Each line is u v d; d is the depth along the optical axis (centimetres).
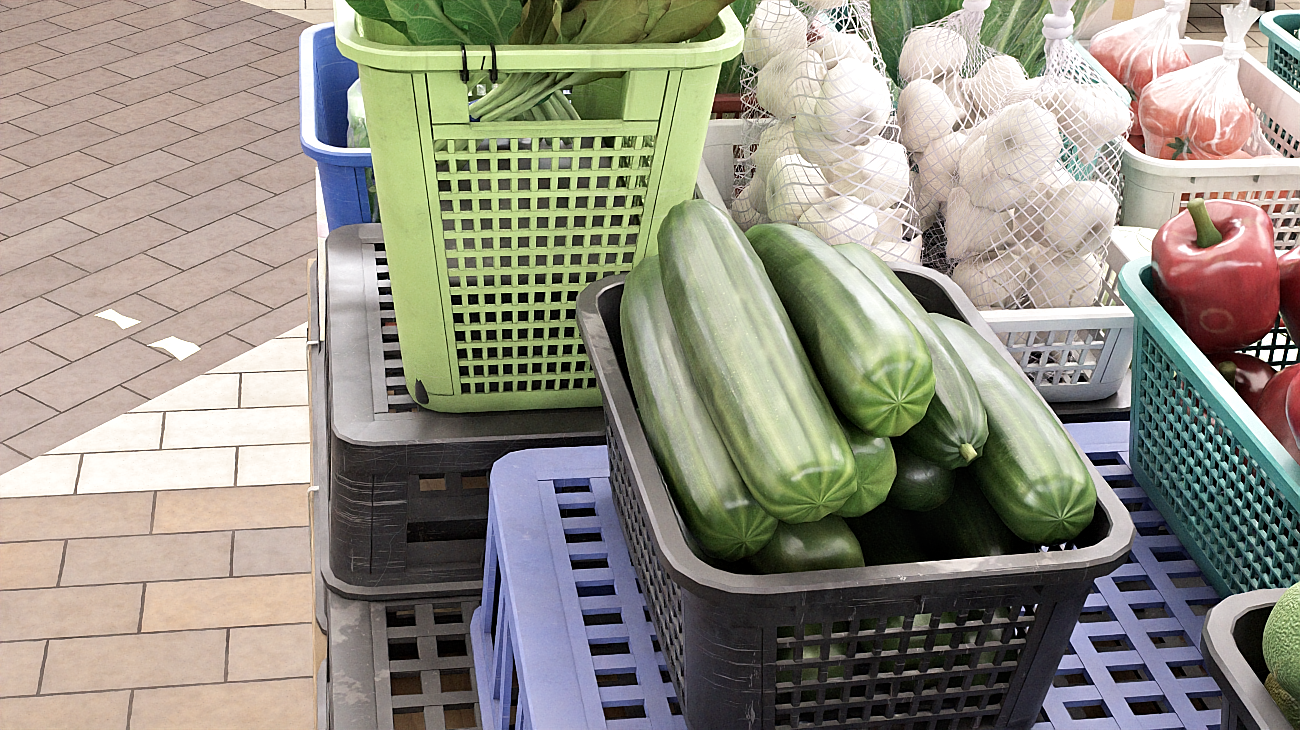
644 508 83.1
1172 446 103.1
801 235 90.4
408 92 100.6
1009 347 115.6
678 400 85.7
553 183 105.5
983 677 88.5
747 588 77.5
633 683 109.8
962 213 121.1
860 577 78.5
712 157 138.9
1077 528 83.7
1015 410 86.1
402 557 115.0
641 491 83.7
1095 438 113.7
